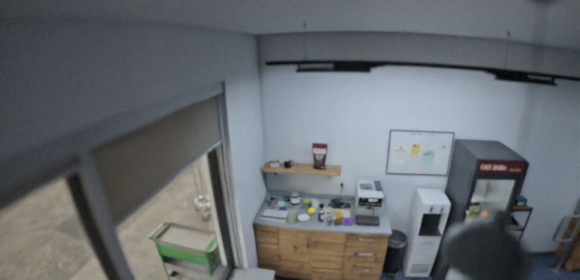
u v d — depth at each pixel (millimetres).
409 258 2884
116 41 968
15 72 574
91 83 869
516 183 2066
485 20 1138
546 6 635
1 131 546
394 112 2711
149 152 1335
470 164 2217
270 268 3044
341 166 3049
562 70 2088
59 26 698
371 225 2603
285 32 2617
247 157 2644
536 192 2587
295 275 3001
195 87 1638
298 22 1733
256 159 2925
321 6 1101
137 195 1243
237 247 2619
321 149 2883
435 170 2800
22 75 597
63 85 748
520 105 2342
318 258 2834
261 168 3119
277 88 2902
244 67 2451
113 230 1053
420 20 1429
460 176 2428
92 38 845
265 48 2778
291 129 3028
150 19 1070
